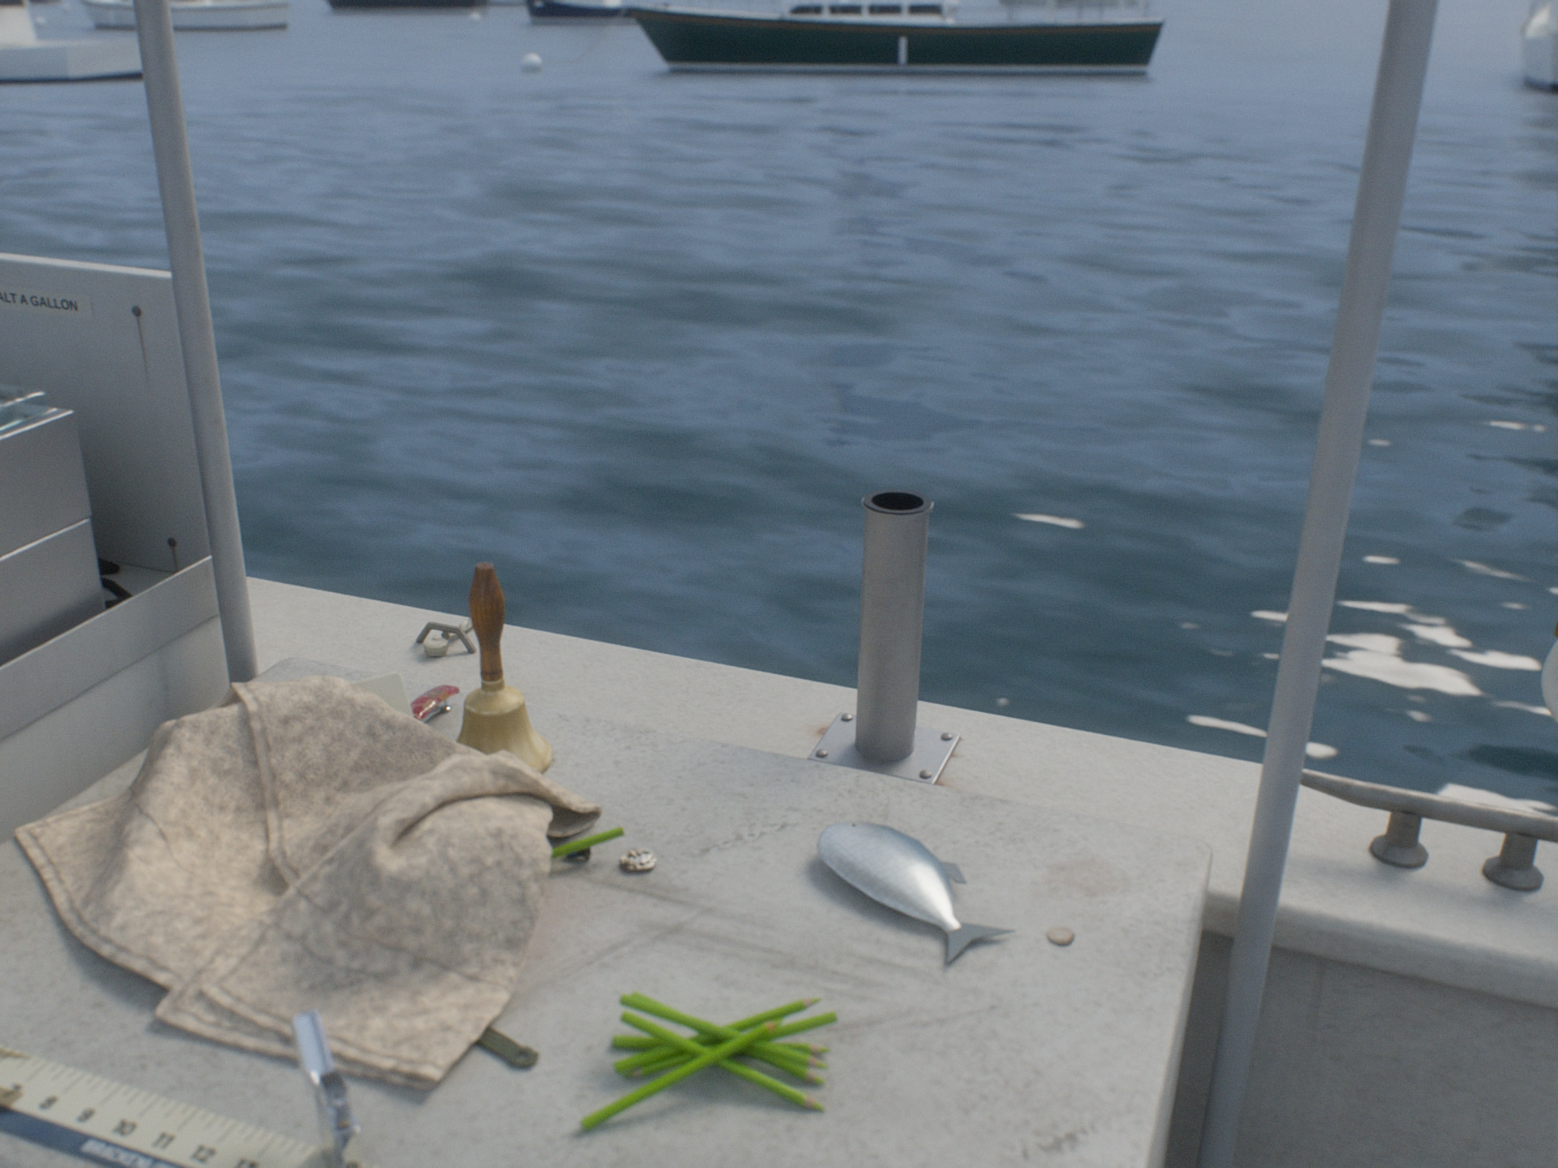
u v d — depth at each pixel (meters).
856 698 1.399
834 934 0.977
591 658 1.465
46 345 1.286
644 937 0.971
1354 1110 1.187
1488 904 1.121
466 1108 0.831
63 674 1.167
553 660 1.460
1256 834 1.037
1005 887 1.027
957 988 0.930
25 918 0.979
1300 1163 1.222
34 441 1.129
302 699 1.092
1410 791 1.159
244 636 1.303
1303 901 1.121
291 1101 0.834
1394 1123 1.179
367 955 0.916
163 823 1.007
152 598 1.245
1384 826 1.215
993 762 1.297
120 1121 0.816
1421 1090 1.160
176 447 1.278
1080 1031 0.896
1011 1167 0.798
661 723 1.350
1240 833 1.203
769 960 0.952
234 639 1.301
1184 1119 1.246
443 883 0.914
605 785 1.138
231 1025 0.881
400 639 1.496
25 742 1.146
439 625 1.473
